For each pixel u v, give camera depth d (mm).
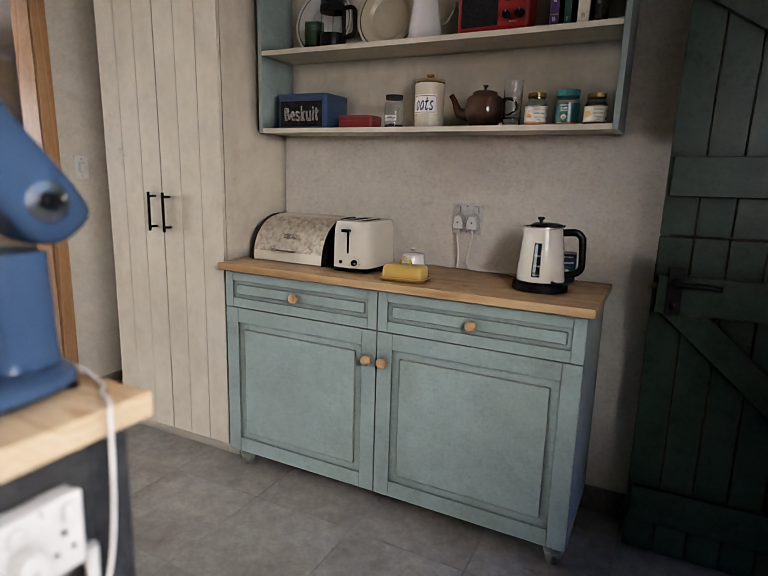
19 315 890
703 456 1820
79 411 848
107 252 3097
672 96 1837
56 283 2860
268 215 2500
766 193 1610
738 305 1687
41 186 889
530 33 1801
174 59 2223
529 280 1821
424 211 2301
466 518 1937
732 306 1693
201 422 2510
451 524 2069
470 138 2162
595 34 1797
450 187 2232
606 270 2018
